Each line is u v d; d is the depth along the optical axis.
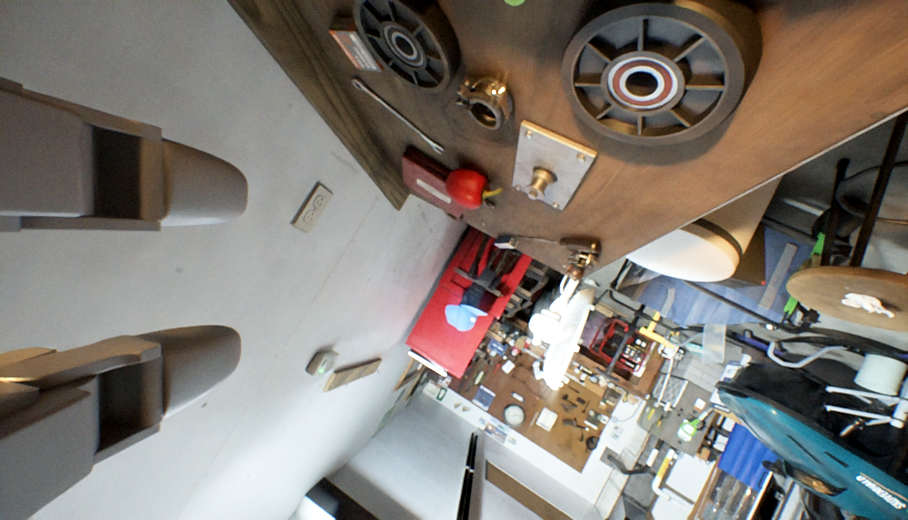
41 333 0.391
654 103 0.263
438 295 2.113
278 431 1.142
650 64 0.236
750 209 0.820
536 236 0.779
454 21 0.321
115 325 0.463
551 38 0.281
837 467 2.028
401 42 0.374
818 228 1.308
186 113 0.409
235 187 0.102
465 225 2.110
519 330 4.947
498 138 0.473
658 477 4.343
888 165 0.880
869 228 0.872
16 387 0.063
